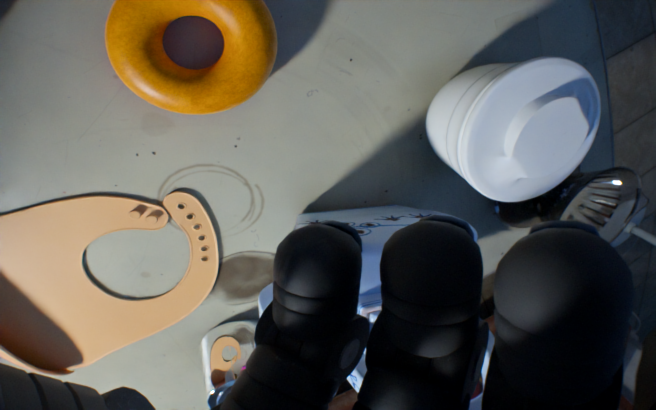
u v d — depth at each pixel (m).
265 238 0.326
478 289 0.064
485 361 0.213
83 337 0.326
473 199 0.368
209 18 0.211
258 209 0.309
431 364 0.066
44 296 0.294
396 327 0.068
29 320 0.301
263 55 0.218
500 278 0.050
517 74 0.207
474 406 0.178
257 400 0.072
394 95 0.290
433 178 0.341
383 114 0.295
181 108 0.223
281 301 0.076
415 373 0.068
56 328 0.313
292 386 0.072
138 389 0.384
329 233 0.076
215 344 0.338
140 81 0.207
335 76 0.270
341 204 0.329
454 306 0.063
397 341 0.069
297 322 0.075
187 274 0.320
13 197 0.250
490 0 0.269
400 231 0.070
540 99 0.214
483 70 0.241
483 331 0.070
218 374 0.308
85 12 0.208
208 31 0.233
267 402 0.071
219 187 0.290
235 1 0.199
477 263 0.063
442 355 0.066
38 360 0.326
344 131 0.294
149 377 0.378
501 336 0.051
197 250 0.310
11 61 0.209
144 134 0.255
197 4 0.198
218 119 0.264
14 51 0.207
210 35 0.235
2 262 0.269
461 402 0.064
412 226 0.069
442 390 0.064
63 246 0.277
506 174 0.236
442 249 0.062
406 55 0.276
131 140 0.255
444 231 0.065
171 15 0.200
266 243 0.329
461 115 0.231
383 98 0.289
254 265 0.337
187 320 0.350
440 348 0.065
